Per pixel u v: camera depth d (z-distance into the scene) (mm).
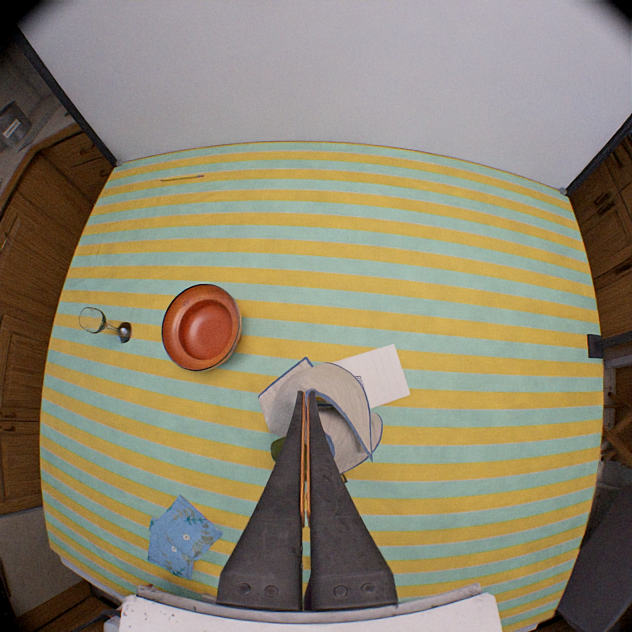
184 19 287
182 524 442
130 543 430
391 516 450
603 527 661
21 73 471
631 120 270
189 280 575
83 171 791
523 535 414
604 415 1092
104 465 478
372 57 402
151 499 462
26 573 437
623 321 773
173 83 450
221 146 677
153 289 574
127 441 493
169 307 485
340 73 452
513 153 564
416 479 466
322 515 96
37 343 827
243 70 443
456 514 442
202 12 281
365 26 330
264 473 478
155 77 420
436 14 272
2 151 625
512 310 537
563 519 410
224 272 576
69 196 887
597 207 893
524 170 607
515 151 555
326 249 580
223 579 68
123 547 426
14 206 584
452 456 473
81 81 353
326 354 528
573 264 561
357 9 293
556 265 561
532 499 435
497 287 550
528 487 443
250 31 345
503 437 475
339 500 103
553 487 436
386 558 427
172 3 241
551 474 444
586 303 535
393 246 578
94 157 727
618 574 389
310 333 539
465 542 424
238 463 483
